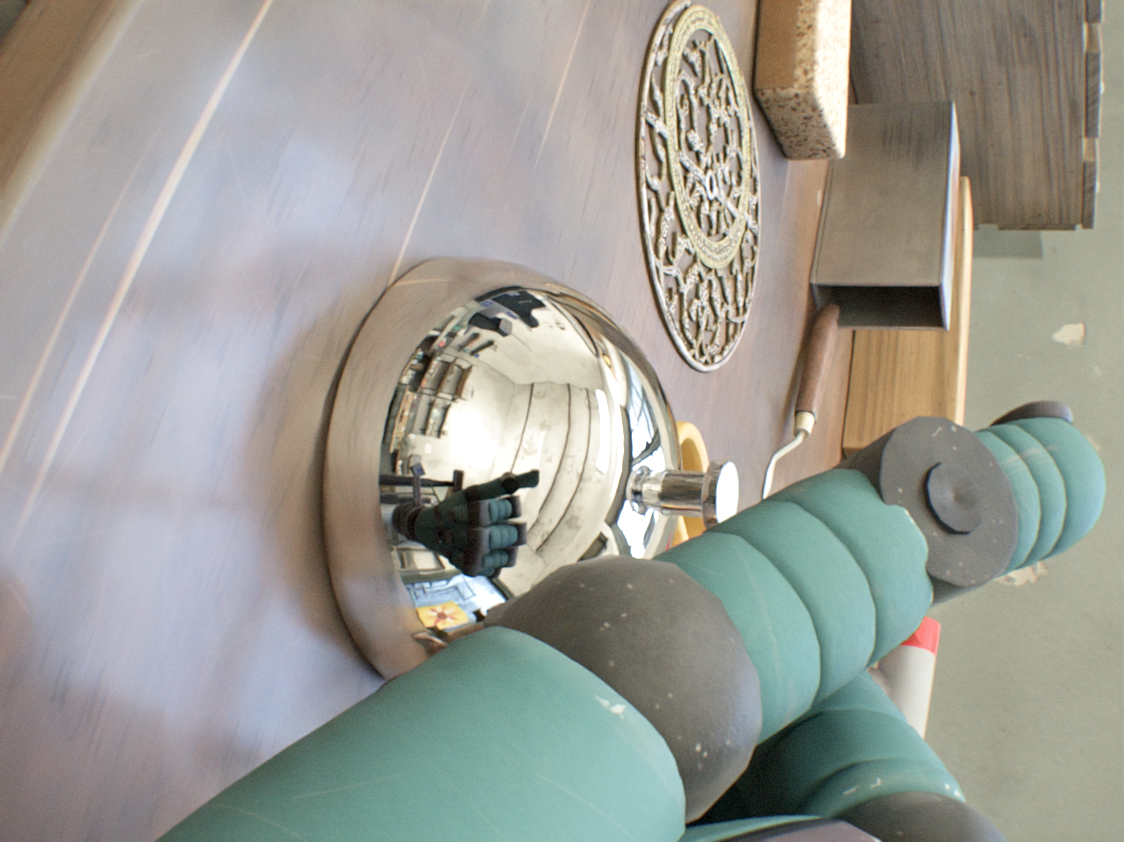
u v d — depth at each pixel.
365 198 0.189
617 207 0.294
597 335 0.197
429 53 0.205
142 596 0.144
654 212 0.315
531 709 0.065
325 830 0.056
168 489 0.148
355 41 0.183
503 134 0.234
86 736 0.134
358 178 0.187
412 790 0.058
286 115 0.168
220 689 0.159
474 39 0.221
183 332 0.150
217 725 0.158
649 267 0.316
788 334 0.482
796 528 0.083
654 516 0.196
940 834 0.068
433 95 0.207
